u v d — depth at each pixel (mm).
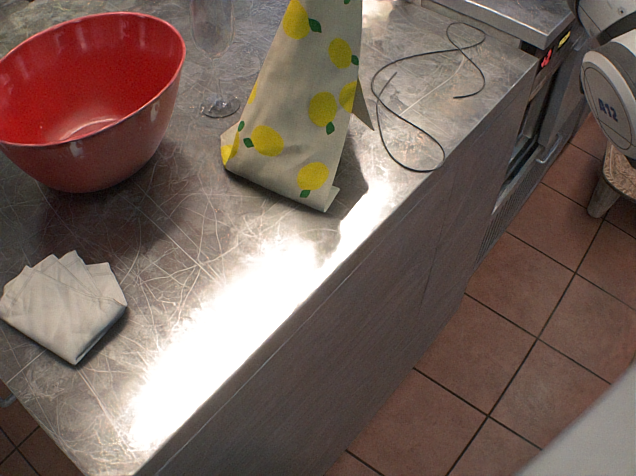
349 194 754
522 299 1749
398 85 902
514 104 982
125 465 527
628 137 340
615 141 368
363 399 1195
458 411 1522
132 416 560
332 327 776
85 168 646
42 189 749
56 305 614
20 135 737
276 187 727
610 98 339
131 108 827
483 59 964
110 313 605
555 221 1951
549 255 1858
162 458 555
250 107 710
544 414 1513
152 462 540
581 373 1590
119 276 665
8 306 614
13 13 1078
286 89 671
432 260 1046
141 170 773
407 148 811
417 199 792
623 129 342
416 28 1017
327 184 712
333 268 682
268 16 1028
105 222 715
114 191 748
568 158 2157
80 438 540
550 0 1048
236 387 617
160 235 704
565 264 1837
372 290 836
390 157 798
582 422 78
